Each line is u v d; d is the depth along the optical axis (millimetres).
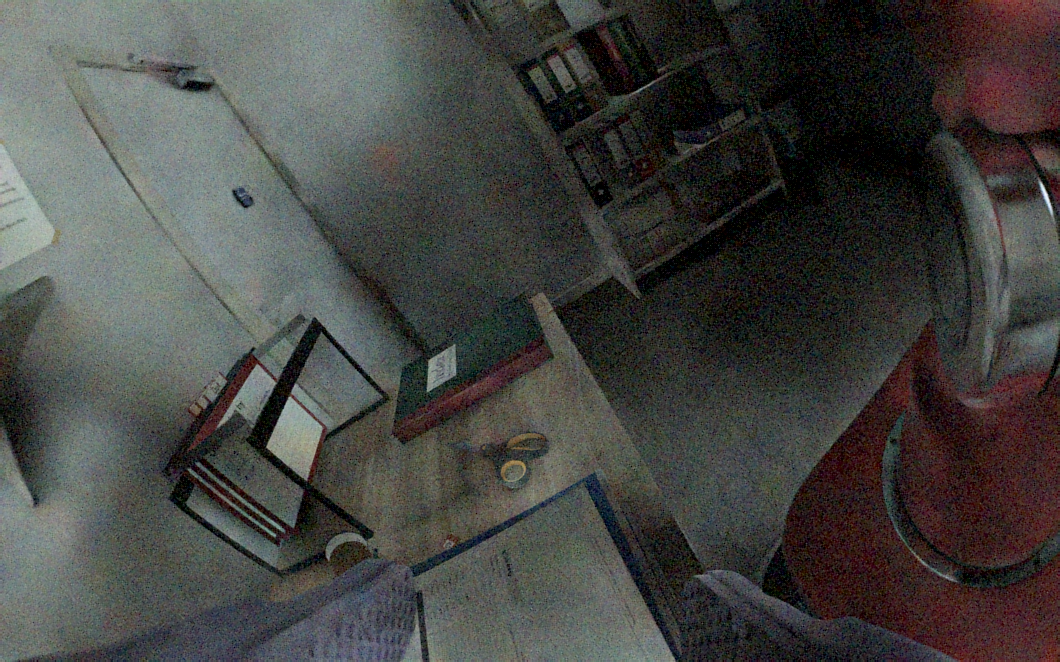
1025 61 54
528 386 701
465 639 313
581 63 1595
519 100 1775
